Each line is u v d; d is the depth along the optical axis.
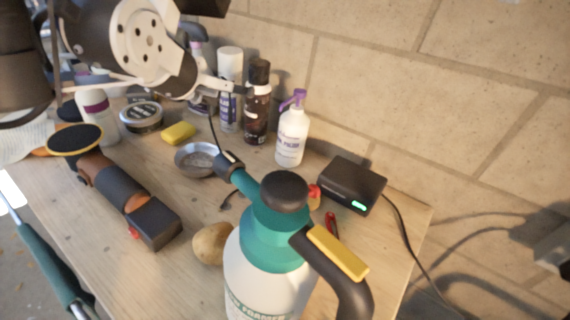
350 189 0.563
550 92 0.404
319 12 0.563
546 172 0.453
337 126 0.675
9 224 1.578
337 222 0.570
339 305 0.238
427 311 0.789
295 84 0.692
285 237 0.255
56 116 0.846
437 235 0.644
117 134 0.737
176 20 0.256
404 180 0.628
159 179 0.651
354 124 0.640
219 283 0.466
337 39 0.568
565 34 0.366
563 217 0.470
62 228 0.541
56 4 0.179
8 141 0.731
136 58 0.194
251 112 0.681
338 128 0.674
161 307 0.435
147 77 0.218
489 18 0.405
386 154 0.625
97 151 0.626
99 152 0.625
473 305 0.677
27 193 0.607
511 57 0.411
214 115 0.876
